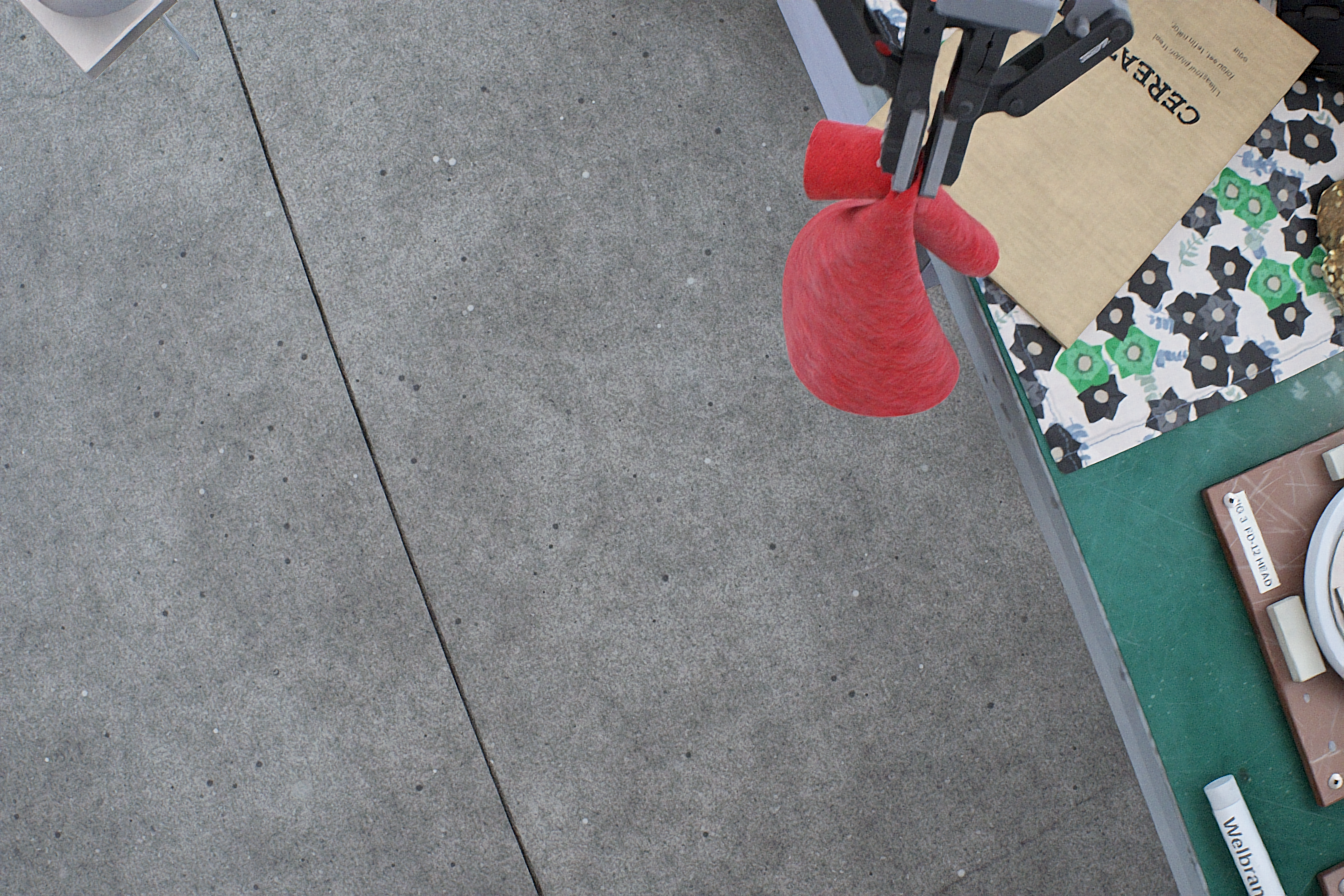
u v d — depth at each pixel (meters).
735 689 1.538
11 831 1.516
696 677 1.540
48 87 1.603
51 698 1.532
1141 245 0.788
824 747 1.533
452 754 1.529
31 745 1.526
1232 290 0.790
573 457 1.563
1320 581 0.743
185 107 1.601
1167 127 0.794
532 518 1.556
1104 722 1.537
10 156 1.595
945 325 1.580
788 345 0.829
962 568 1.553
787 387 1.572
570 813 1.524
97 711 1.531
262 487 1.557
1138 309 0.789
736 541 1.555
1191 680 0.769
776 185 1.595
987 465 1.565
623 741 1.532
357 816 1.522
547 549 1.552
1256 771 0.764
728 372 1.573
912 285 0.679
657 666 1.540
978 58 0.569
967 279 0.792
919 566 1.553
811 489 1.561
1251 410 0.784
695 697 1.537
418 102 1.603
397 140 1.598
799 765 1.531
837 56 0.902
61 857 1.514
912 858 1.521
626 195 1.593
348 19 1.612
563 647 1.542
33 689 1.532
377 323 1.576
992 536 1.557
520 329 1.577
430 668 1.539
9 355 1.571
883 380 0.762
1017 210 0.790
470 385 1.570
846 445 1.566
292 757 1.528
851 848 1.522
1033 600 1.550
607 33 1.612
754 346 1.576
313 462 1.560
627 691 1.538
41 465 1.558
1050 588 1.551
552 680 1.538
